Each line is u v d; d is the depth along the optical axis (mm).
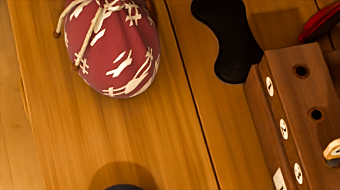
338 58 585
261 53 628
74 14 542
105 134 589
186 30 630
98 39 533
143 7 549
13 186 1503
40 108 591
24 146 1536
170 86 610
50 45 612
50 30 617
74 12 542
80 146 583
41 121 587
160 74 613
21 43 610
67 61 608
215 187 583
